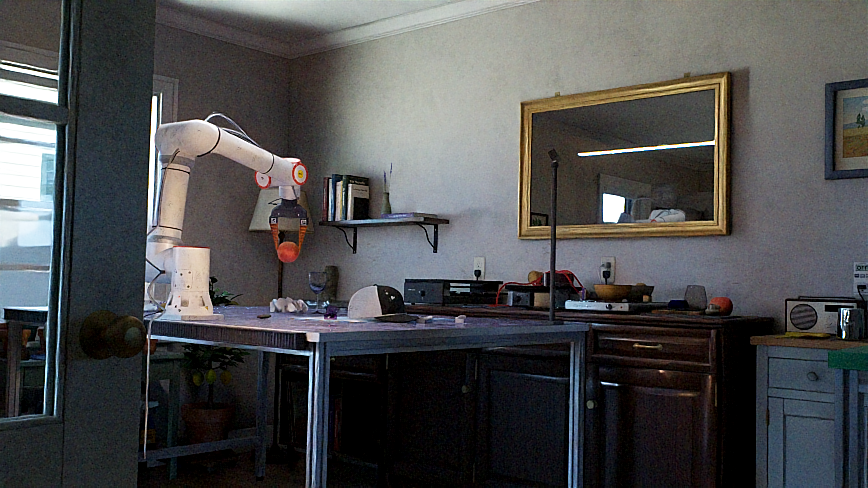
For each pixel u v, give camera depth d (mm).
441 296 3796
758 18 3453
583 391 3133
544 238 4023
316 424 2198
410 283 3919
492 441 3564
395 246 4689
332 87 5086
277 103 5270
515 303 3563
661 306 3344
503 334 2783
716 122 3521
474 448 3621
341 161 5003
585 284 3908
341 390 4272
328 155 5078
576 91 3990
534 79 4147
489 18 4345
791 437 2940
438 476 3739
